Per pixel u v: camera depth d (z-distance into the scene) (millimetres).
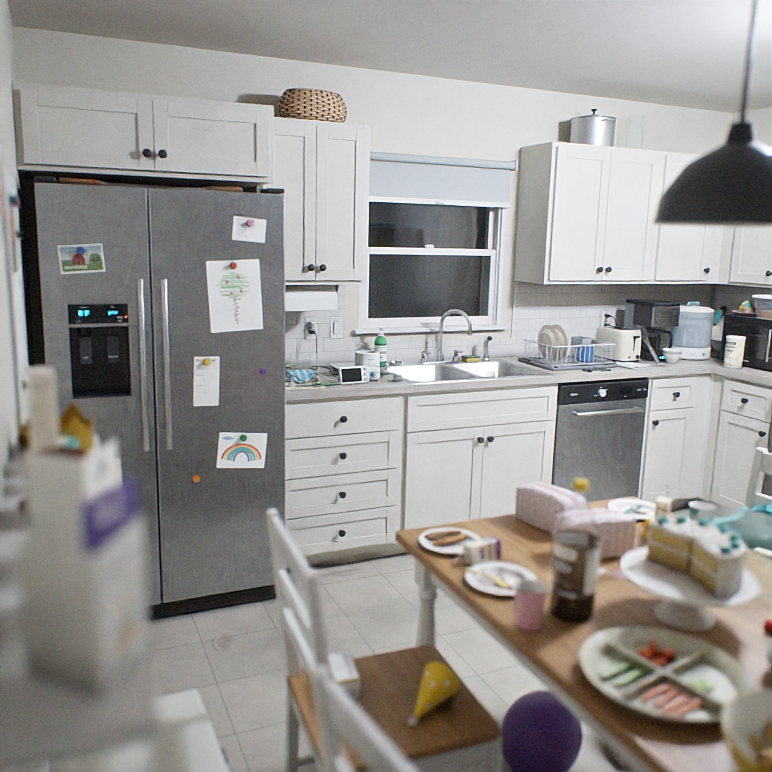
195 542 3121
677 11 2781
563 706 2270
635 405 4211
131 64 3426
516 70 3818
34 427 1282
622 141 4588
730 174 1496
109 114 2883
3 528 1141
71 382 2814
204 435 3054
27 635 761
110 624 738
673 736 1337
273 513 1895
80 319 2780
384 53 3532
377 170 3968
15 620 875
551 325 4617
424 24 3034
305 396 3398
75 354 2892
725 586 1645
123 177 3105
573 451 4092
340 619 3213
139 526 798
